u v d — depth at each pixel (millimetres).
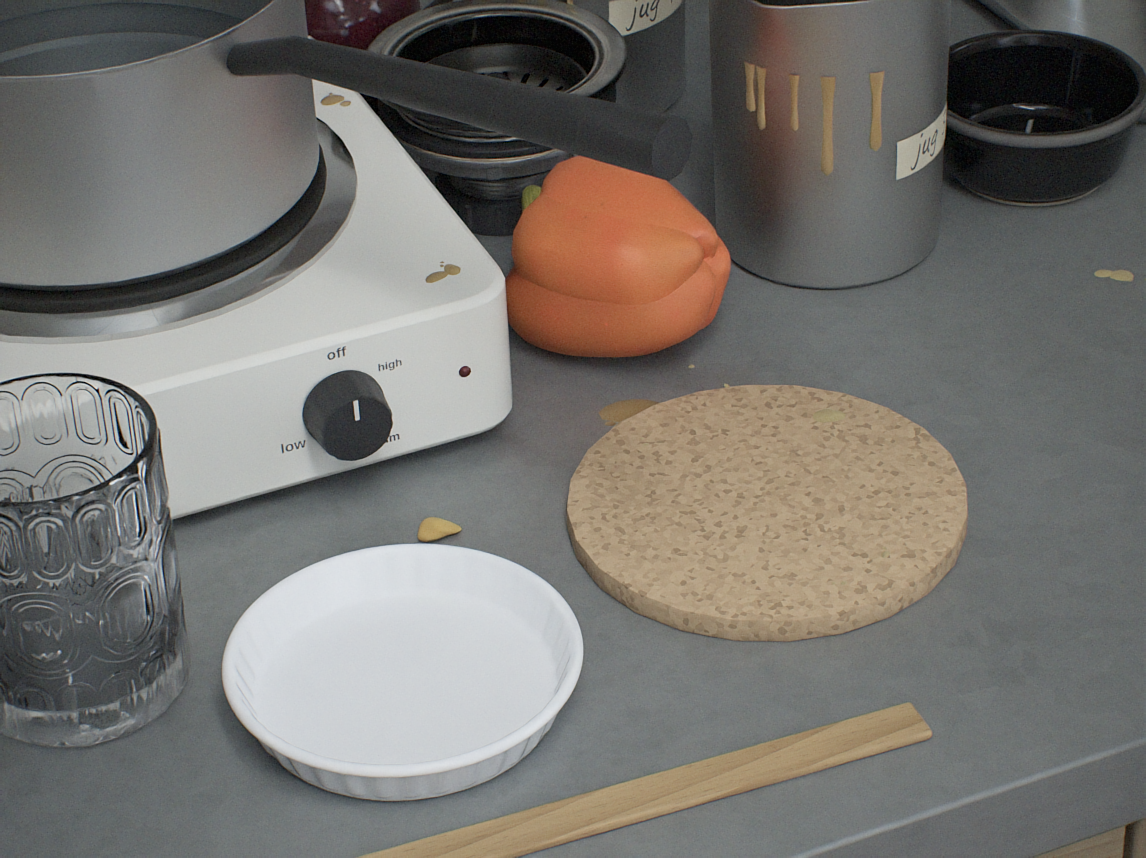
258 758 1014
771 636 1052
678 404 1160
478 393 1140
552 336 1189
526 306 1190
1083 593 1069
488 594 1067
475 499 1131
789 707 1024
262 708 1024
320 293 1125
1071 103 1334
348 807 991
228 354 1093
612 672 1043
